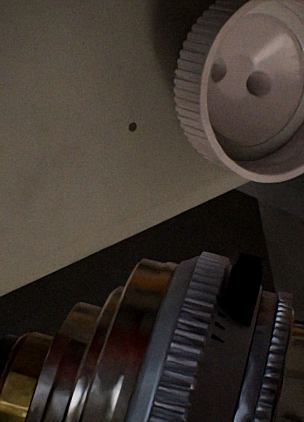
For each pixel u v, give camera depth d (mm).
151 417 108
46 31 408
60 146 423
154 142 444
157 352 113
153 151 445
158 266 129
